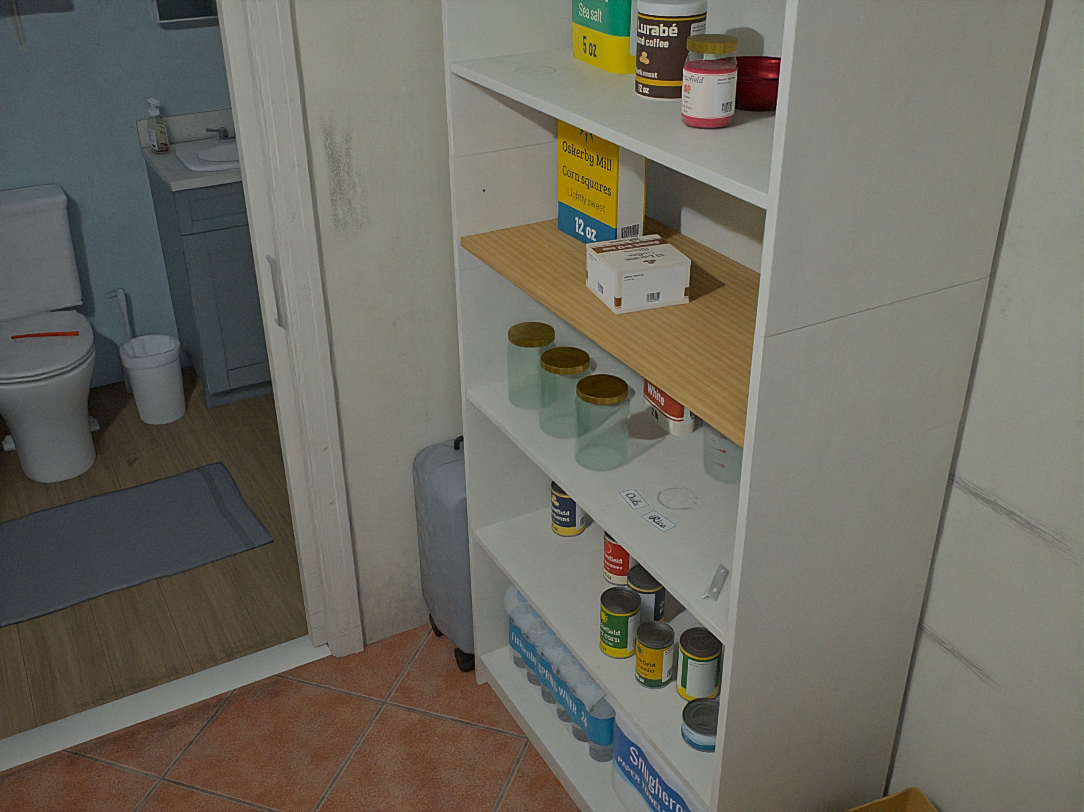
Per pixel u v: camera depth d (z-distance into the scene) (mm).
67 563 3015
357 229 2231
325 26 2025
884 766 1898
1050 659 1545
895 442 1513
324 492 2447
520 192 2072
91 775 2359
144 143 3655
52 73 3449
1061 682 1538
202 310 3561
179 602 2871
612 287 1721
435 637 2742
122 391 3915
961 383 1530
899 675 1790
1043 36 1318
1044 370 1435
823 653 1650
